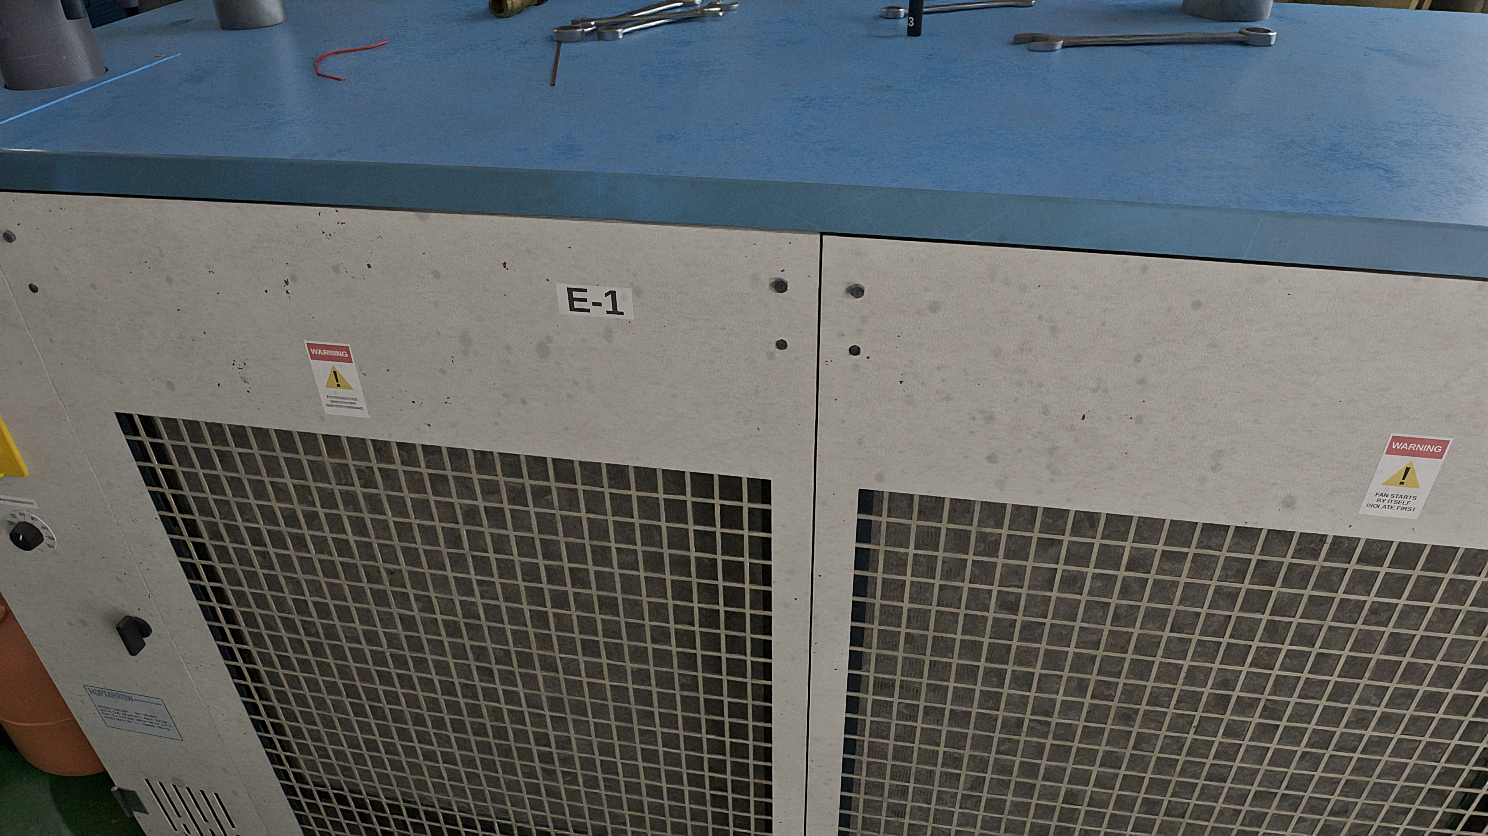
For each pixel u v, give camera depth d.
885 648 0.853
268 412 0.730
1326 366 0.560
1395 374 0.555
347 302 0.661
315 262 0.648
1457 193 0.540
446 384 0.684
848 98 0.701
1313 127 0.641
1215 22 0.915
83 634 0.938
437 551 0.889
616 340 0.639
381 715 1.045
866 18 0.931
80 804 1.379
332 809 1.231
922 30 0.885
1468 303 0.525
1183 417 0.595
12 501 0.846
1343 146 0.608
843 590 0.722
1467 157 0.592
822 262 0.583
